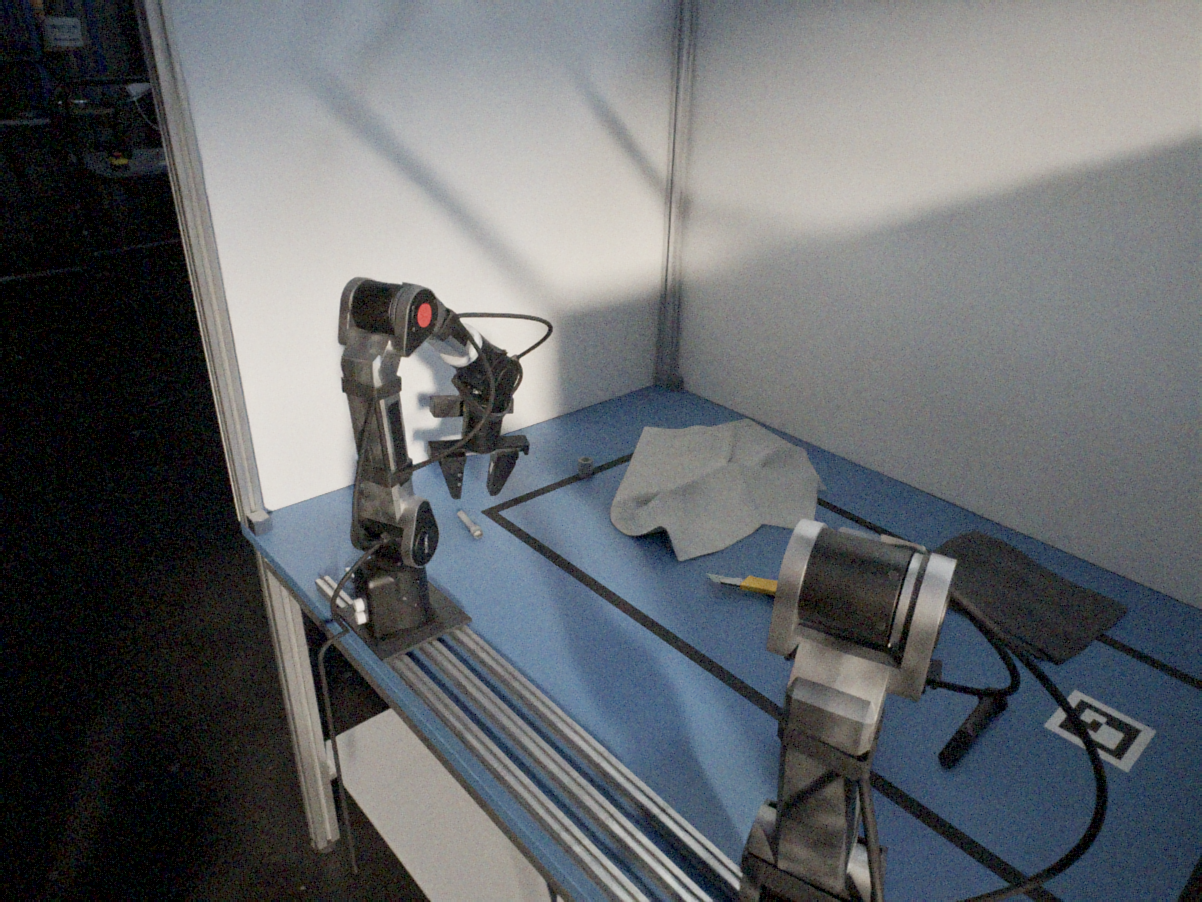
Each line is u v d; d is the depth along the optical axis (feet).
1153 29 3.510
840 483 5.021
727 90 5.189
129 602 7.809
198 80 3.642
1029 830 2.889
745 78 5.067
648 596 4.002
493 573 4.137
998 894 1.832
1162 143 3.599
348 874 5.411
